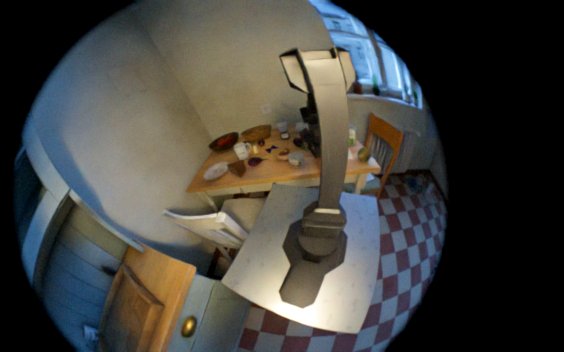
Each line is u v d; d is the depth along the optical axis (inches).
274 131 38.42
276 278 12.07
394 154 12.15
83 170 12.80
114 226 18.35
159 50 21.42
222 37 18.42
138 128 23.34
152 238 26.05
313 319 6.95
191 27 14.61
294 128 34.69
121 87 16.21
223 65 27.07
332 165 5.60
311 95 6.73
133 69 16.91
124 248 18.56
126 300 10.22
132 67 16.32
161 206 29.51
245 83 31.03
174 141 33.98
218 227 17.37
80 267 9.19
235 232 17.63
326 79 2.85
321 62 2.36
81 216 11.70
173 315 8.32
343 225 7.76
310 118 10.96
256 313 28.24
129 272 12.86
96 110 12.69
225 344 15.30
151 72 22.49
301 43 14.41
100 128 14.80
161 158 30.06
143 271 13.61
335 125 4.14
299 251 12.20
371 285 5.54
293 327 20.56
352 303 5.75
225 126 45.68
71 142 9.43
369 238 8.89
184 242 34.85
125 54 11.98
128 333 6.14
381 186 19.59
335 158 5.24
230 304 19.48
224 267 44.33
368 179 22.03
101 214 16.14
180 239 33.71
